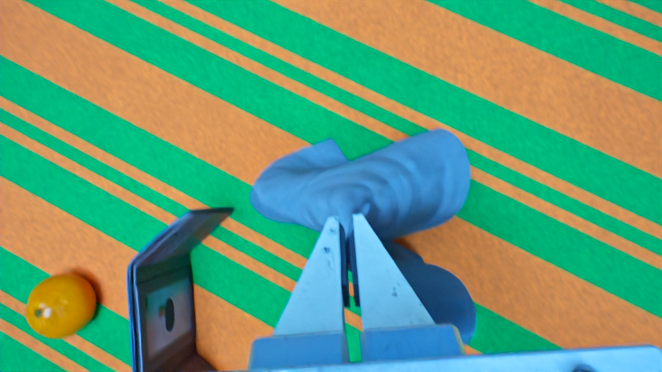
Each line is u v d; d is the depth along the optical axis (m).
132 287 0.314
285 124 0.413
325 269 0.130
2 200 0.437
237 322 0.405
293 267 0.403
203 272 0.412
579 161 0.383
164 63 0.429
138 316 0.313
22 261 0.431
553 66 0.391
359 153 0.404
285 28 0.419
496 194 0.389
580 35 0.390
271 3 0.422
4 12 0.450
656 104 0.380
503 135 0.391
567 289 0.378
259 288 0.405
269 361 0.103
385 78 0.405
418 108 0.401
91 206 0.427
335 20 0.414
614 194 0.379
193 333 0.400
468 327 0.199
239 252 0.409
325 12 0.415
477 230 0.388
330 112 0.409
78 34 0.440
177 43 0.429
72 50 0.440
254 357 0.104
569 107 0.387
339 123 0.407
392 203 0.192
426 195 0.235
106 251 0.423
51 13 0.445
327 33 0.414
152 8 0.434
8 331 0.428
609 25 0.388
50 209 0.432
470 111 0.396
